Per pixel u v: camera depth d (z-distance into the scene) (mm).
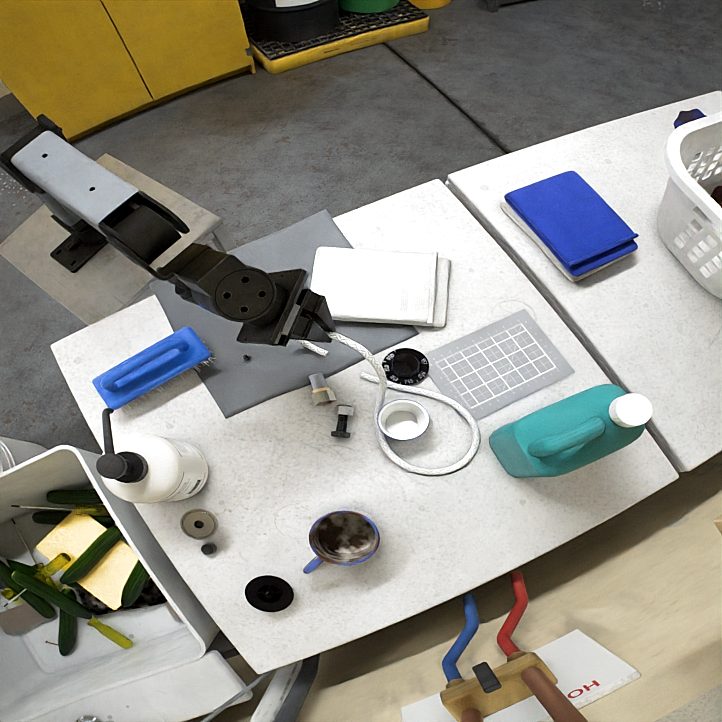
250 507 783
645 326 862
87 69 1685
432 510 784
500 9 2312
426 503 787
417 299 840
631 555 901
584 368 842
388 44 2217
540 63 2195
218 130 2071
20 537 1122
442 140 2054
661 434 819
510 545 770
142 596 1092
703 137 751
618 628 635
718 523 276
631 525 1084
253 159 2027
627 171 946
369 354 713
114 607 1028
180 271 535
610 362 846
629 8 2349
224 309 509
